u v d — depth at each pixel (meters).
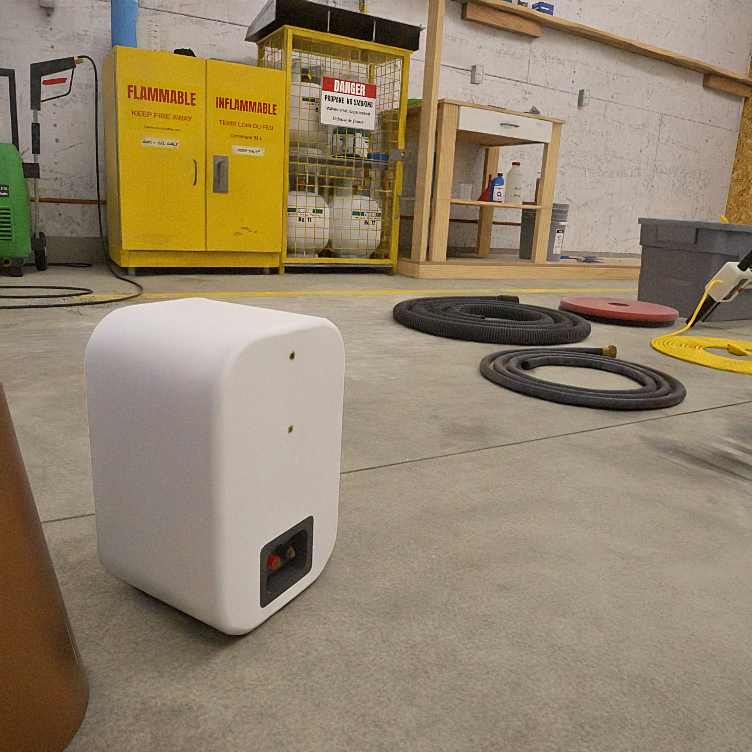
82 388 1.092
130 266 2.635
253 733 0.401
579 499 0.778
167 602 0.497
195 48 3.015
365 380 1.258
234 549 0.454
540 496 0.780
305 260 3.061
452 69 3.739
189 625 0.502
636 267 4.037
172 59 2.473
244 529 0.460
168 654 0.467
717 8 4.738
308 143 2.925
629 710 0.438
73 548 0.598
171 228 2.644
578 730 0.419
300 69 2.817
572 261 4.021
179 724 0.404
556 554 0.646
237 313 0.496
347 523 0.684
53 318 1.676
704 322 2.357
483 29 3.771
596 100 4.360
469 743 0.404
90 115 2.868
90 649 0.465
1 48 2.627
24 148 2.771
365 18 2.862
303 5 2.717
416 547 0.644
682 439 1.022
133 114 2.456
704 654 0.501
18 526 0.343
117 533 0.498
